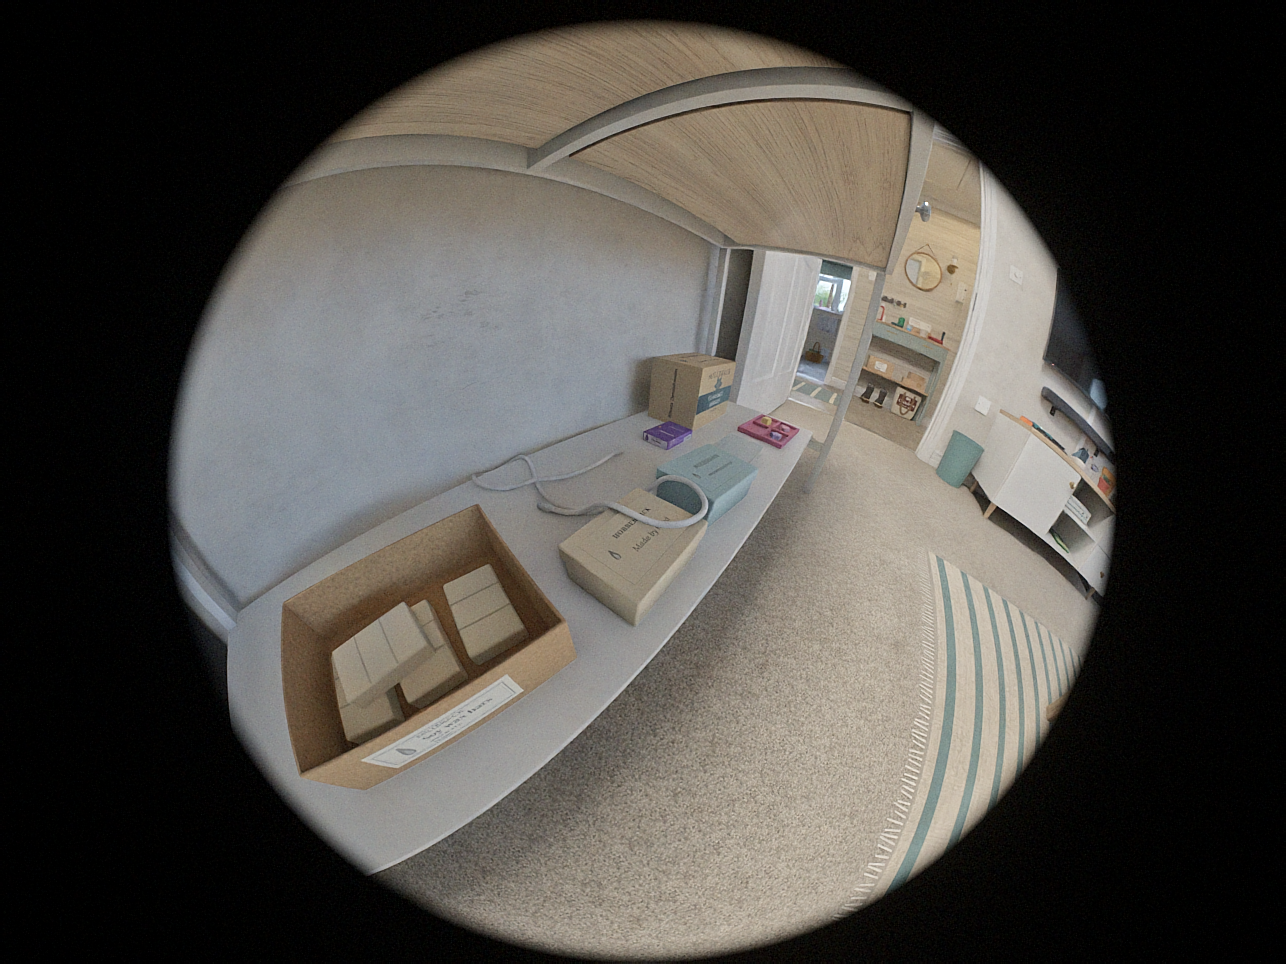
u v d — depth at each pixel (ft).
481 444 1.463
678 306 2.204
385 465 1.058
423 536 0.752
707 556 1.085
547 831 0.576
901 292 5.256
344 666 0.416
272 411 0.519
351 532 0.999
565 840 0.555
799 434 2.267
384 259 0.638
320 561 0.785
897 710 0.912
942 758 0.572
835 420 2.112
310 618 0.484
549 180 0.910
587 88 0.264
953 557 1.861
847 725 0.920
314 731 0.248
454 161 0.486
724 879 0.412
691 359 1.998
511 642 0.694
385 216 0.524
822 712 1.002
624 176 0.866
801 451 1.976
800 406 5.223
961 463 2.924
